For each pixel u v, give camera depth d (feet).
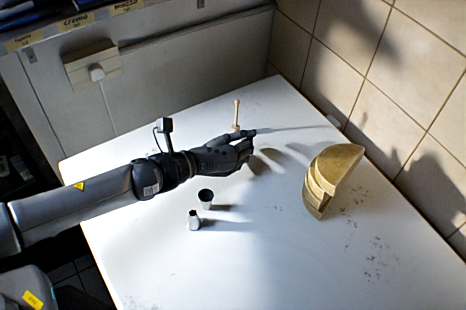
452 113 2.109
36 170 3.228
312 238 2.271
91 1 1.956
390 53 2.360
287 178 2.553
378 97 2.647
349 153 2.240
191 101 3.640
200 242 2.230
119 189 1.912
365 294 2.045
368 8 2.347
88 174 2.507
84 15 1.972
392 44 2.310
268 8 3.168
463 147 2.130
